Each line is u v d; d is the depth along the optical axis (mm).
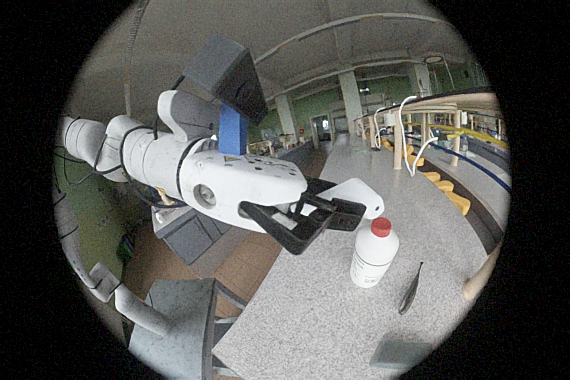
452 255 121
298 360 94
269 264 1195
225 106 87
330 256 342
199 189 84
